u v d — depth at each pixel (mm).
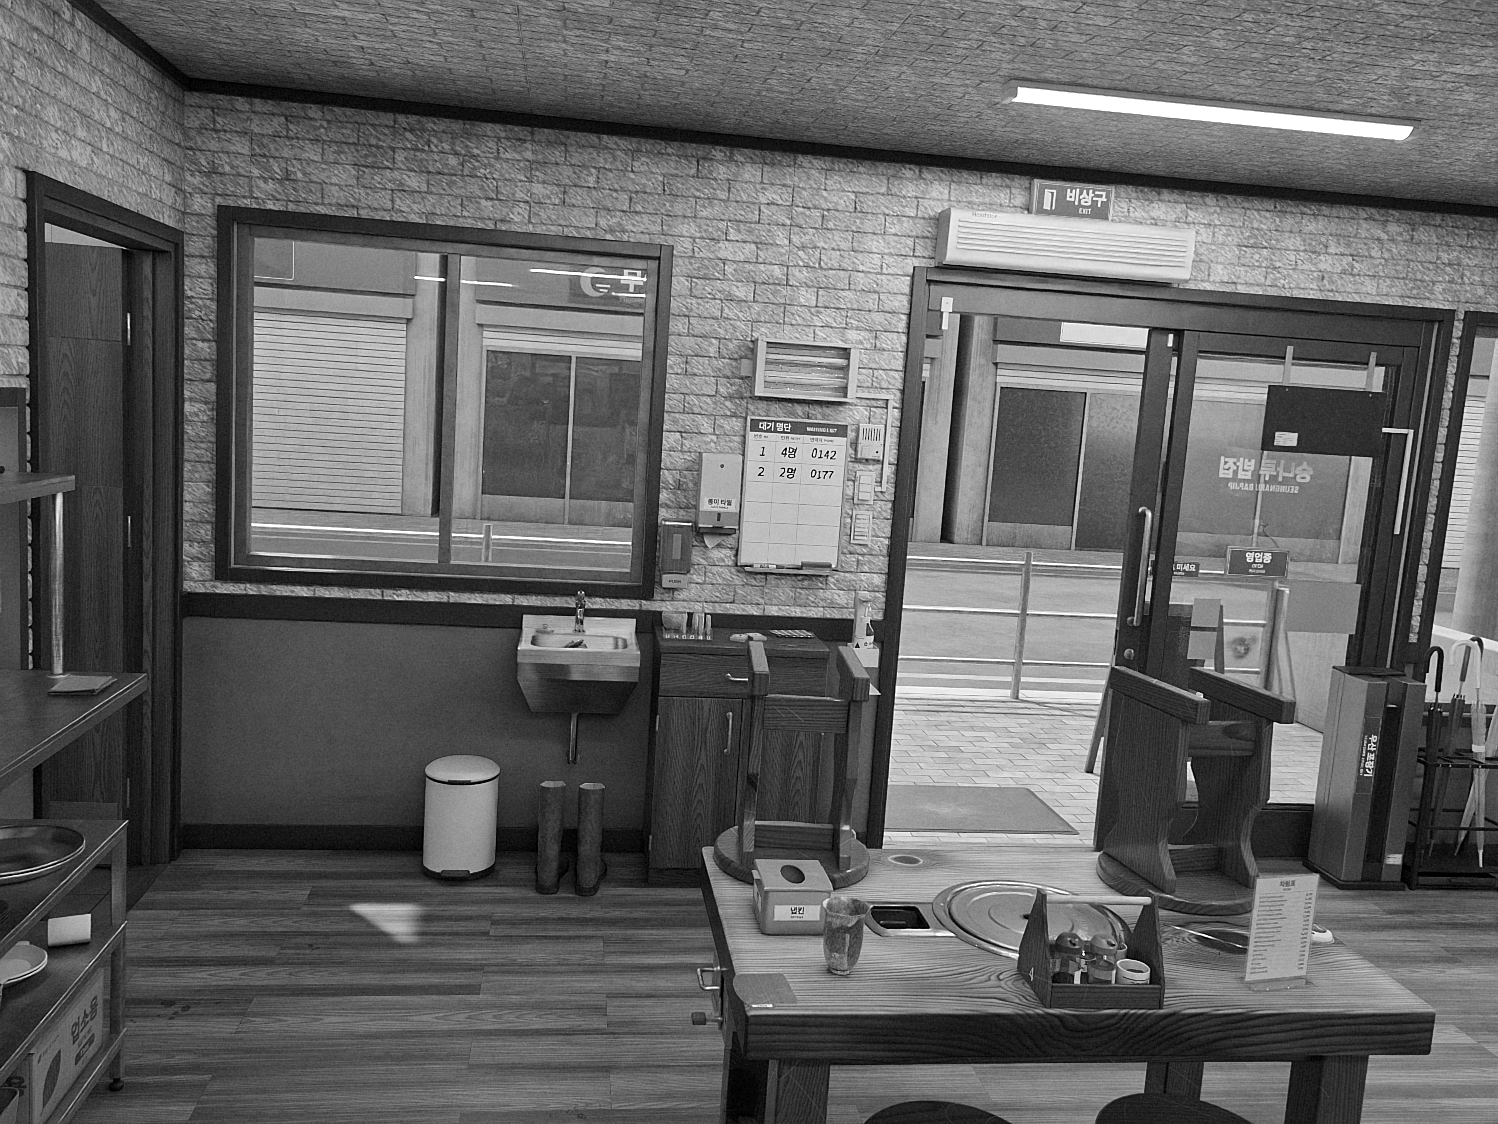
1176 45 2914
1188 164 4202
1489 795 4984
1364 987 2182
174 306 3914
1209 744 2481
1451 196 4479
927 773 5736
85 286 3816
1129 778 2591
